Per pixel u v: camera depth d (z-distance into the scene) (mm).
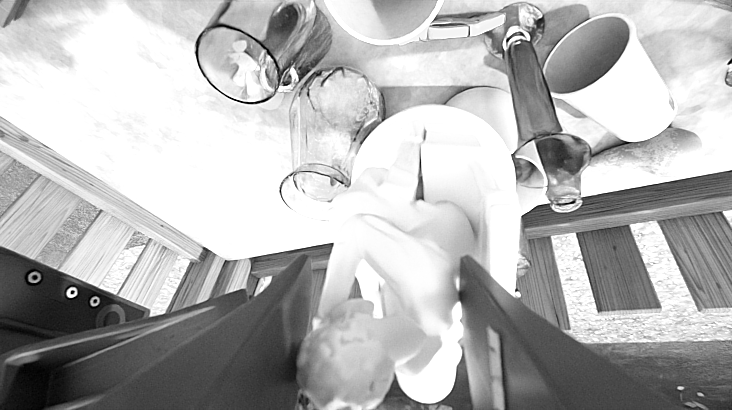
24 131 652
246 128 544
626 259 575
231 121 536
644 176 526
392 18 288
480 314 78
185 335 131
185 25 421
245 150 584
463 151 138
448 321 94
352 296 792
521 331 61
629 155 462
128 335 130
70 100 540
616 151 475
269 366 67
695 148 417
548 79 387
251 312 68
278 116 517
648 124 378
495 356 68
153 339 131
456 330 99
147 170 660
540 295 604
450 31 363
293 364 82
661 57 385
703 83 403
